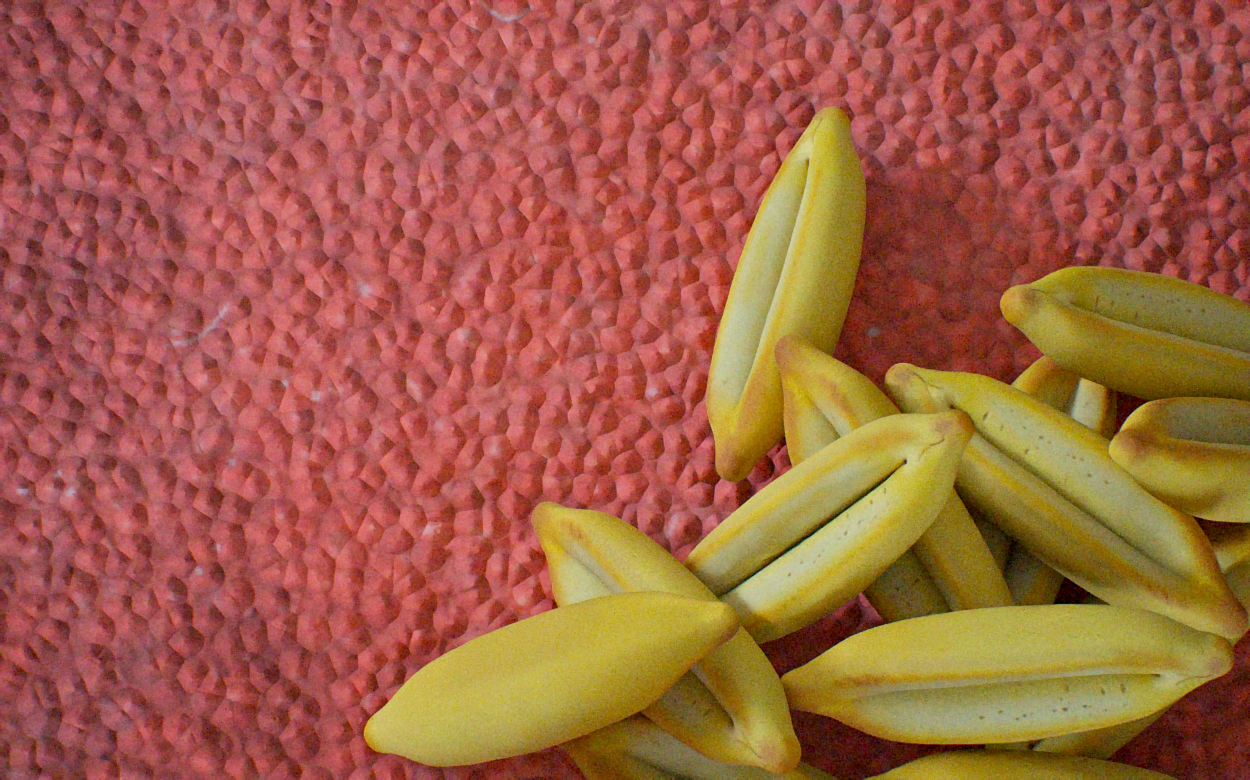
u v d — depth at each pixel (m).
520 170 0.786
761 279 0.768
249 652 0.744
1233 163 0.803
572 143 0.789
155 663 0.741
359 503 0.757
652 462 0.766
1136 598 0.730
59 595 0.744
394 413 0.764
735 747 0.706
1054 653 0.698
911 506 0.706
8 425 0.755
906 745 0.751
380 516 0.756
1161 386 0.754
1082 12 0.812
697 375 0.774
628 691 0.696
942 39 0.806
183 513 0.753
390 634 0.748
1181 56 0.811
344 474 0.759
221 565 0.750
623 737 0.730
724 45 0.801
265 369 0.765
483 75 0.792
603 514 0.743
